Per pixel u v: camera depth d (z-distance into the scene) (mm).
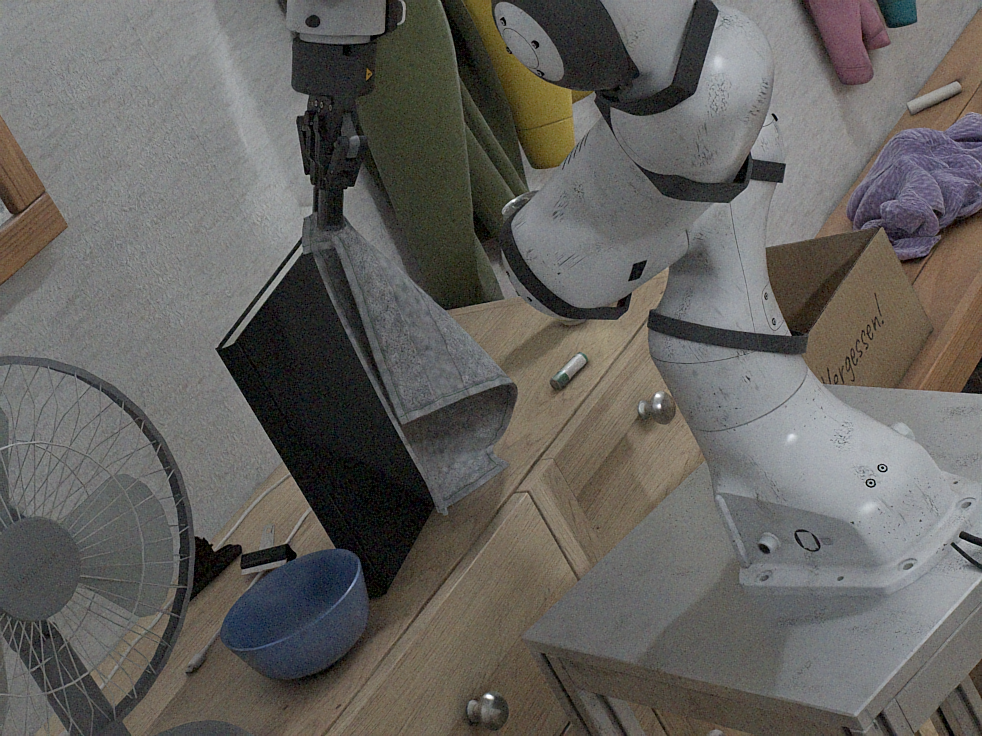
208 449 2418
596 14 1477
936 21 3717
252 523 2362
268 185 2557
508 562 2069
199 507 2393
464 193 2583
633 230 1707
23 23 2350
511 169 2739
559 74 1509
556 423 2203
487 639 2029
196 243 2462
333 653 1962
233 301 2485
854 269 2755
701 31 1521
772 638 1781
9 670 2184
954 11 3767
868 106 3514
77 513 1838
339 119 1967
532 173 2896
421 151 2573
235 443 2447
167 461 1878
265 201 2549
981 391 2937
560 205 1742
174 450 2384
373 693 1916
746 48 1536
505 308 2541
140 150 2431
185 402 2408
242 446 2453
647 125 1578
